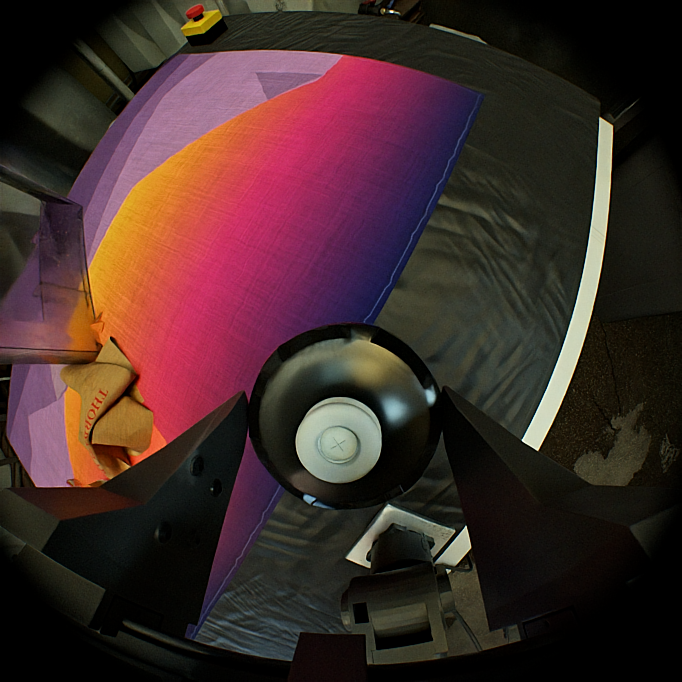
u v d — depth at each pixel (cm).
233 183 30.8
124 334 32.0
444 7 109.0
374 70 29.4
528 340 24.9
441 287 26.6
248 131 31.3
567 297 24.2
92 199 36.2
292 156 29.9
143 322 31.5
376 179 28.2
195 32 32.7
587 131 23.9
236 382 29.0
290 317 28.5
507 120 26.2
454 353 26.1
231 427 8.4
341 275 28.0
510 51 100.0
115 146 36.6
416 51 28.8
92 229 35.3
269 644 26.3
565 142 24.6
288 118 30.5
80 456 33.0
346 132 29.1
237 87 32.7
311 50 31.6
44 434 35.4
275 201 29.7
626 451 80.4
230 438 8.3
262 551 27.6
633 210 45.5
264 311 29.0
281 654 25.9
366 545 25.0
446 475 25.3
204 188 31.5
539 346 24.6
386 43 29.7
